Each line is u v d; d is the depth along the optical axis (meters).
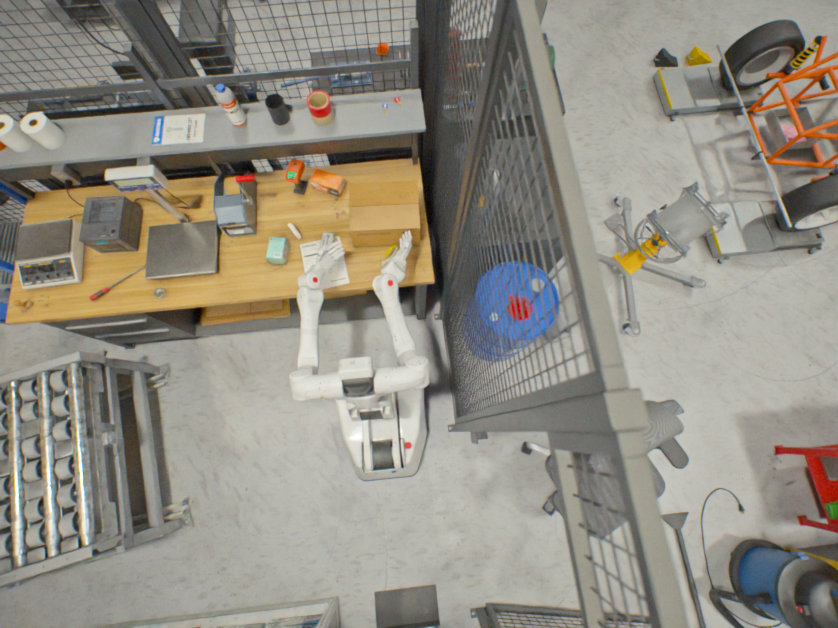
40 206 2.360
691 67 3.640
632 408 0.545
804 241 3.164
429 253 2.277
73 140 1.824
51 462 2.084
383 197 2.152
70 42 3.856
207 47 1.726
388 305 1.911
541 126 0.704
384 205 2.139
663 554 0.505
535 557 2.649
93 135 1.831
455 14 1.437
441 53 1.800
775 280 3.185
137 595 2.590
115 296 2.207
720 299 3.142
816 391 2.946
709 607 2.570
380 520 2.711
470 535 2.686
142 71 1.672
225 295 2.208
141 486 2.771
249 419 2.894
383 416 2.026
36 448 2.127
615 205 3.372
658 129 3.581
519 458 2.820
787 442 2.848
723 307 3.124
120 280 2.219
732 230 3.191
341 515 2.720
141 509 2.730
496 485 2.772
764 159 3.065
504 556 2.651
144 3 1.518
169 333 2.786
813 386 2.956
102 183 2.756
